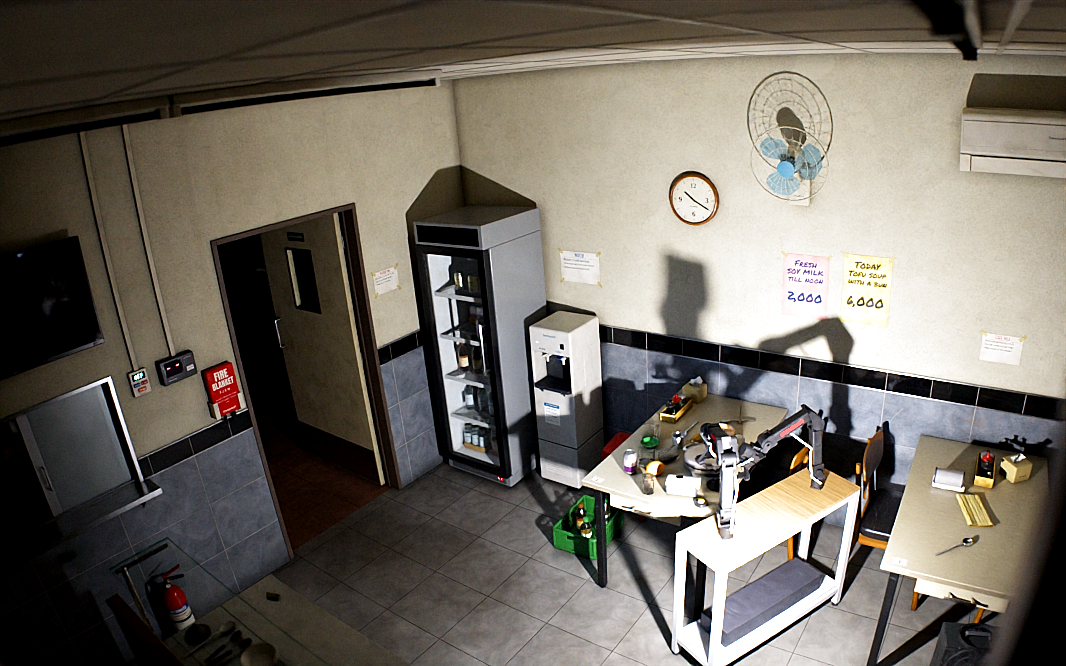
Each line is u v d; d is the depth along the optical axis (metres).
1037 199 2.712
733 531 2.811
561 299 4.636
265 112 3.498
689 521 4.098
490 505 4.469
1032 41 1.656
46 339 2.646
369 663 2.105
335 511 4.504
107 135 2.822
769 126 3.426
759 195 3.582
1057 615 0.277
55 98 1.204
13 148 2.482
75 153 2.713
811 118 3.276
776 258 3.633
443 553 4.008
